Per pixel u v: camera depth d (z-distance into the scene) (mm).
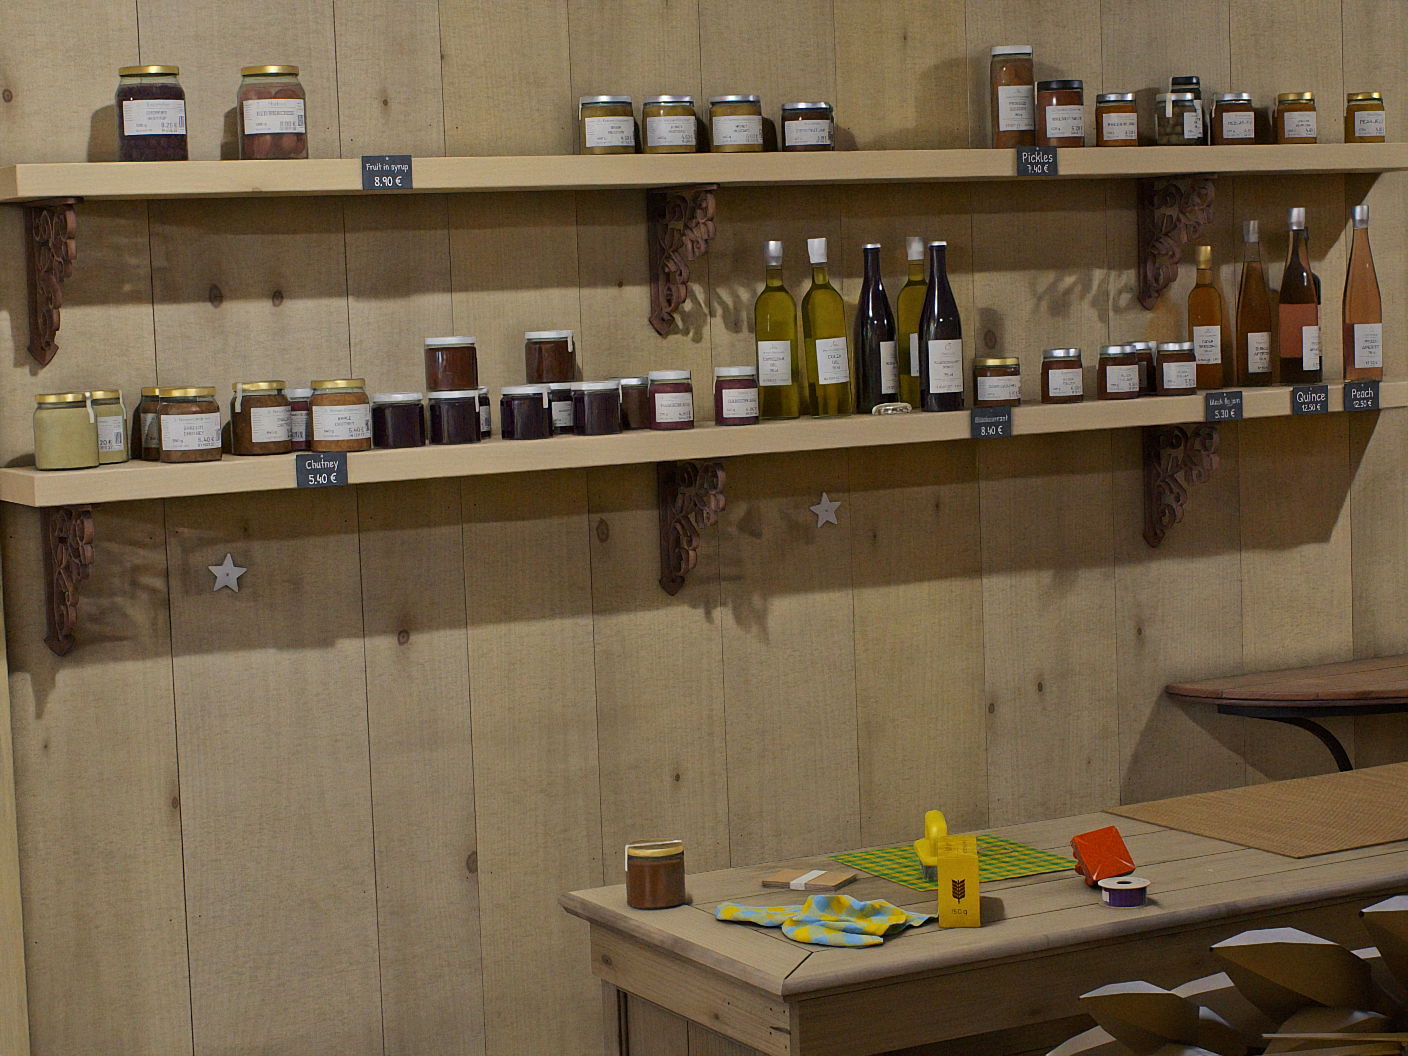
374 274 4585
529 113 4698
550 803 4792
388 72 4576
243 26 4455
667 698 4889
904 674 5119
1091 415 5013
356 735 4617
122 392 4395
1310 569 5559
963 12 5097
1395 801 4513
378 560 4617
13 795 4331
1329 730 5606
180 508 4451
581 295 4765
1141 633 5369
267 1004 4570
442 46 4617
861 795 5090
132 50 4371
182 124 4239
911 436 4834
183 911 4492
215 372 4466
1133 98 5053
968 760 5197
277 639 4542
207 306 4453
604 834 4845
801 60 4941
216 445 4274
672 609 4883
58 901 4394
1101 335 5284
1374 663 5562
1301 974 113
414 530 4644
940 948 3679
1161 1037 112
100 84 4351
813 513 5006
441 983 4715
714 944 3745
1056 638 5275
